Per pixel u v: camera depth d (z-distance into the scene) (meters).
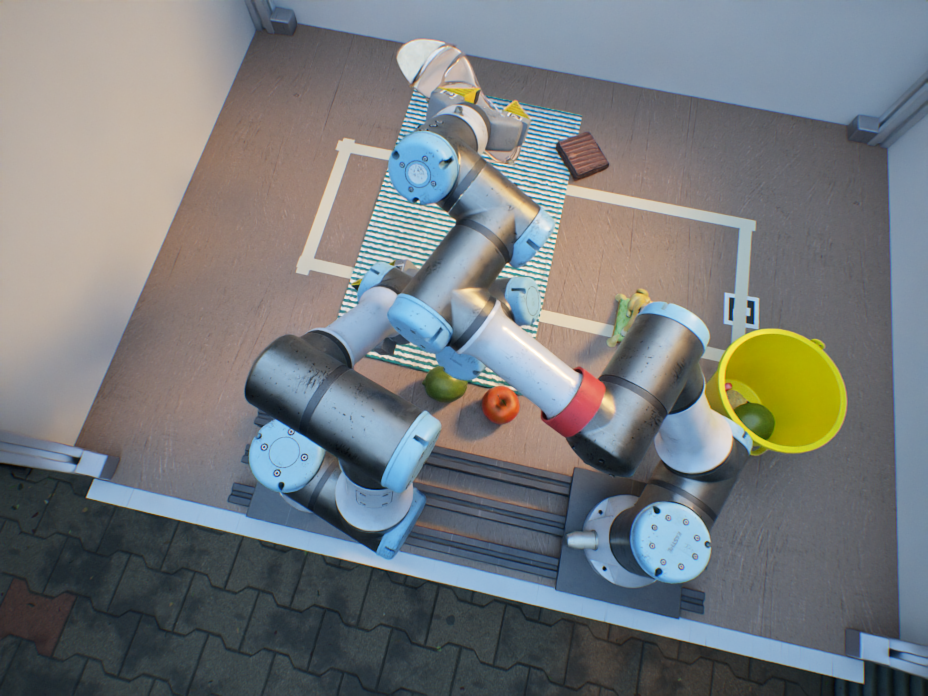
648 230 1.078
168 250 1.050
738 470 0.724
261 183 1.099
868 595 0.879
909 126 1.084
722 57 1.079
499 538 0.898
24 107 0.715
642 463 0.939
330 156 1.121
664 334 0.563
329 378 0.508
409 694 1.592
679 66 1.119
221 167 1.109
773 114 1.169
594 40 1.106
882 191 1.113
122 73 0.866
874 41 0.985
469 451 0.941
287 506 0.874
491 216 0.533
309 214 1.079
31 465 0.797
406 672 1.609
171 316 1.009
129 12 0.854
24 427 0.823
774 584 0.882
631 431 0.532
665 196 1.103
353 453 0.495
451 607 1.665
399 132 1.141
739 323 1.020
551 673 1.613
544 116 1.154
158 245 1.043
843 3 0.937
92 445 0.935
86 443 0.936
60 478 1.765
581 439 0.541
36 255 0.780
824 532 0.908
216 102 1.130
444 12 1.121
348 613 1.655
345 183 1.102
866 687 1.476
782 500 0.923
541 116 1.154
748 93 1.143
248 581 1.679
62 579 1.674
